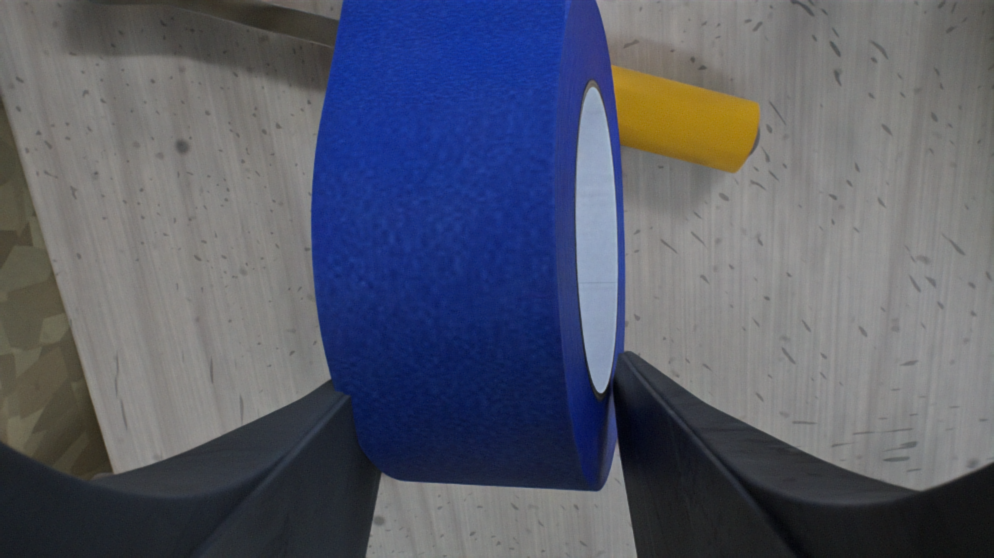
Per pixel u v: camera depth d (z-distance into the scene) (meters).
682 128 0.210
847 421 0.263
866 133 0.231
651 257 0.248
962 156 0.232
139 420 0.279
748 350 0.257
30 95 0.242
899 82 0.226
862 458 0.268
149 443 0.282
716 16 0.223
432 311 0.104
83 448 0.327
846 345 0.254
